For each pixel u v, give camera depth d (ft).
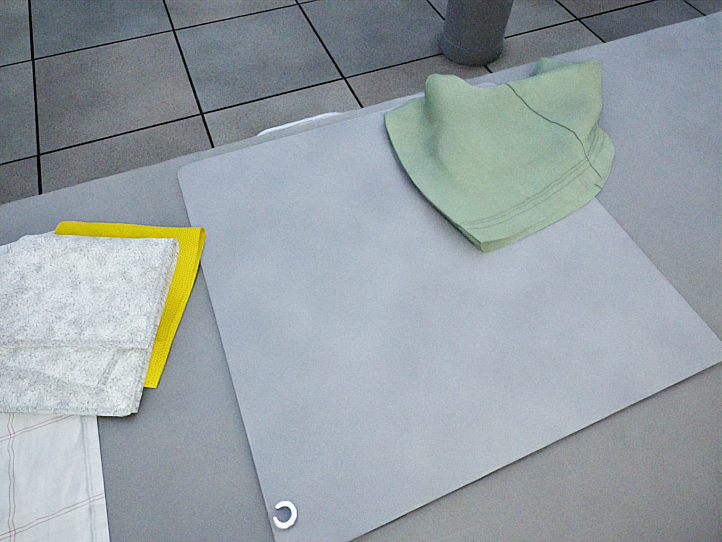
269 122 4.441
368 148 1.504
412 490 0.971
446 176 1.379
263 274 1.247
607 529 0.949
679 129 1.591
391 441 1.023
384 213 1.363
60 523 0.941
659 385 1.097
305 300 1.206
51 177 4.036
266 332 1.157
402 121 1.529
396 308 1.197
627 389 1.091
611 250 1.302
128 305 1.134
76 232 1.299
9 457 1.006
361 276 1.247
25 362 1.072
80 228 1.305
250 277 1.241
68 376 1.058
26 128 4.358
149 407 1.069
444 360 1.124
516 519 0.957
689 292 1.249
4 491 0.970
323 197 1.392
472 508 0.967
